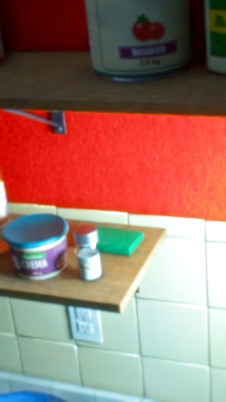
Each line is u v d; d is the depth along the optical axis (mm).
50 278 1167
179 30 987
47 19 1191
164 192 1268
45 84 1024
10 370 1635
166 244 1315
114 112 933
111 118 1236
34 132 1307
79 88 990
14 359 1613
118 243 1223
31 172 1352
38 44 1219
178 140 1210
